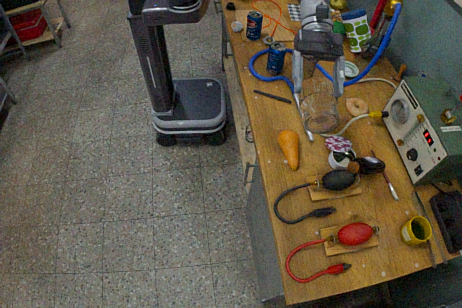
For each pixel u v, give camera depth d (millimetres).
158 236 1508
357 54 1123
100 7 2771
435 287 941
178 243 1492
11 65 2289
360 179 809
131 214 1567
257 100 958
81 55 2310
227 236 1519
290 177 809
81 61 2264
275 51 929
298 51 545
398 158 851
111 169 1714
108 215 1558
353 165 736
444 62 817
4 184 1631
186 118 1613
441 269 913
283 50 928
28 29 2171
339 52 523
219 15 2625
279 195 770
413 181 777
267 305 1333
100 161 1742
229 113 1958
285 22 1217
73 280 1354
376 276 661
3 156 1746
